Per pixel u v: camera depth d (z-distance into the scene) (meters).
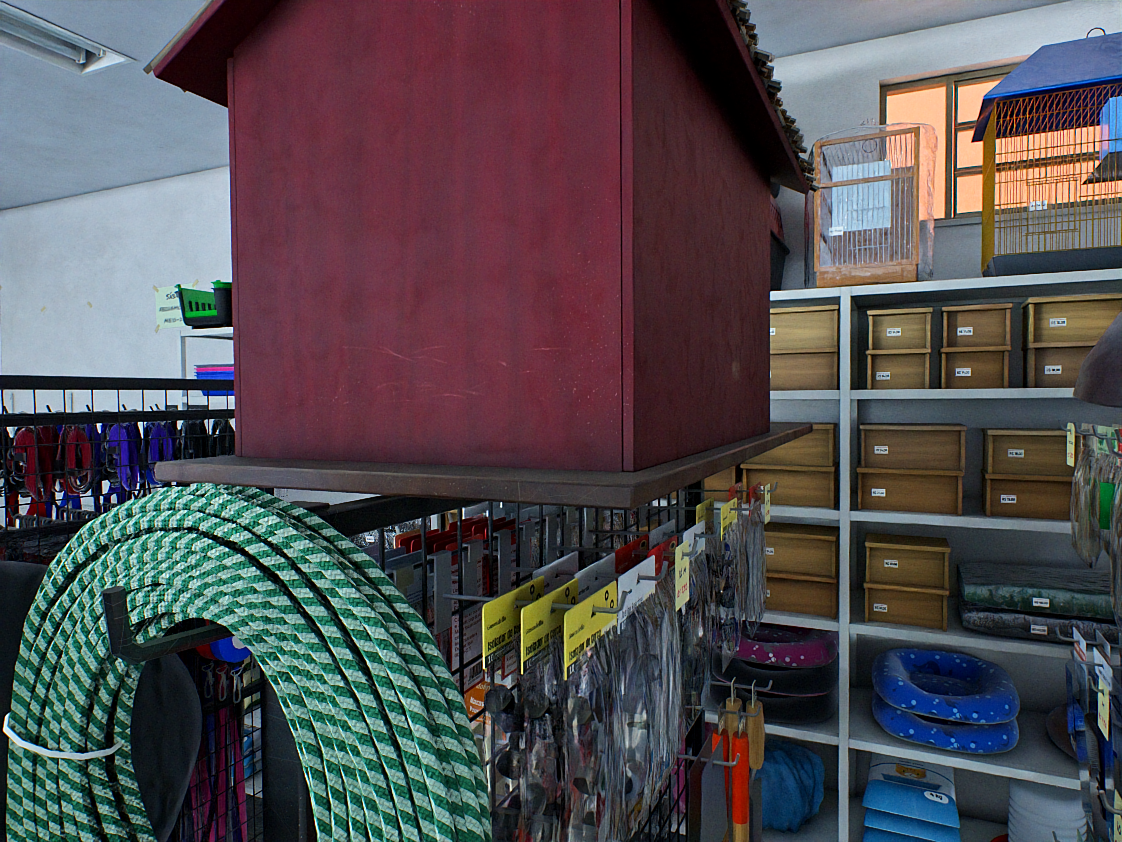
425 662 0.341
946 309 1.886
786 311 2.052
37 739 0.428
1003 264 1.856
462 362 0.520
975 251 2.198
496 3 0.500
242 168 0.605
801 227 2.406
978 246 2.195
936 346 2.250
